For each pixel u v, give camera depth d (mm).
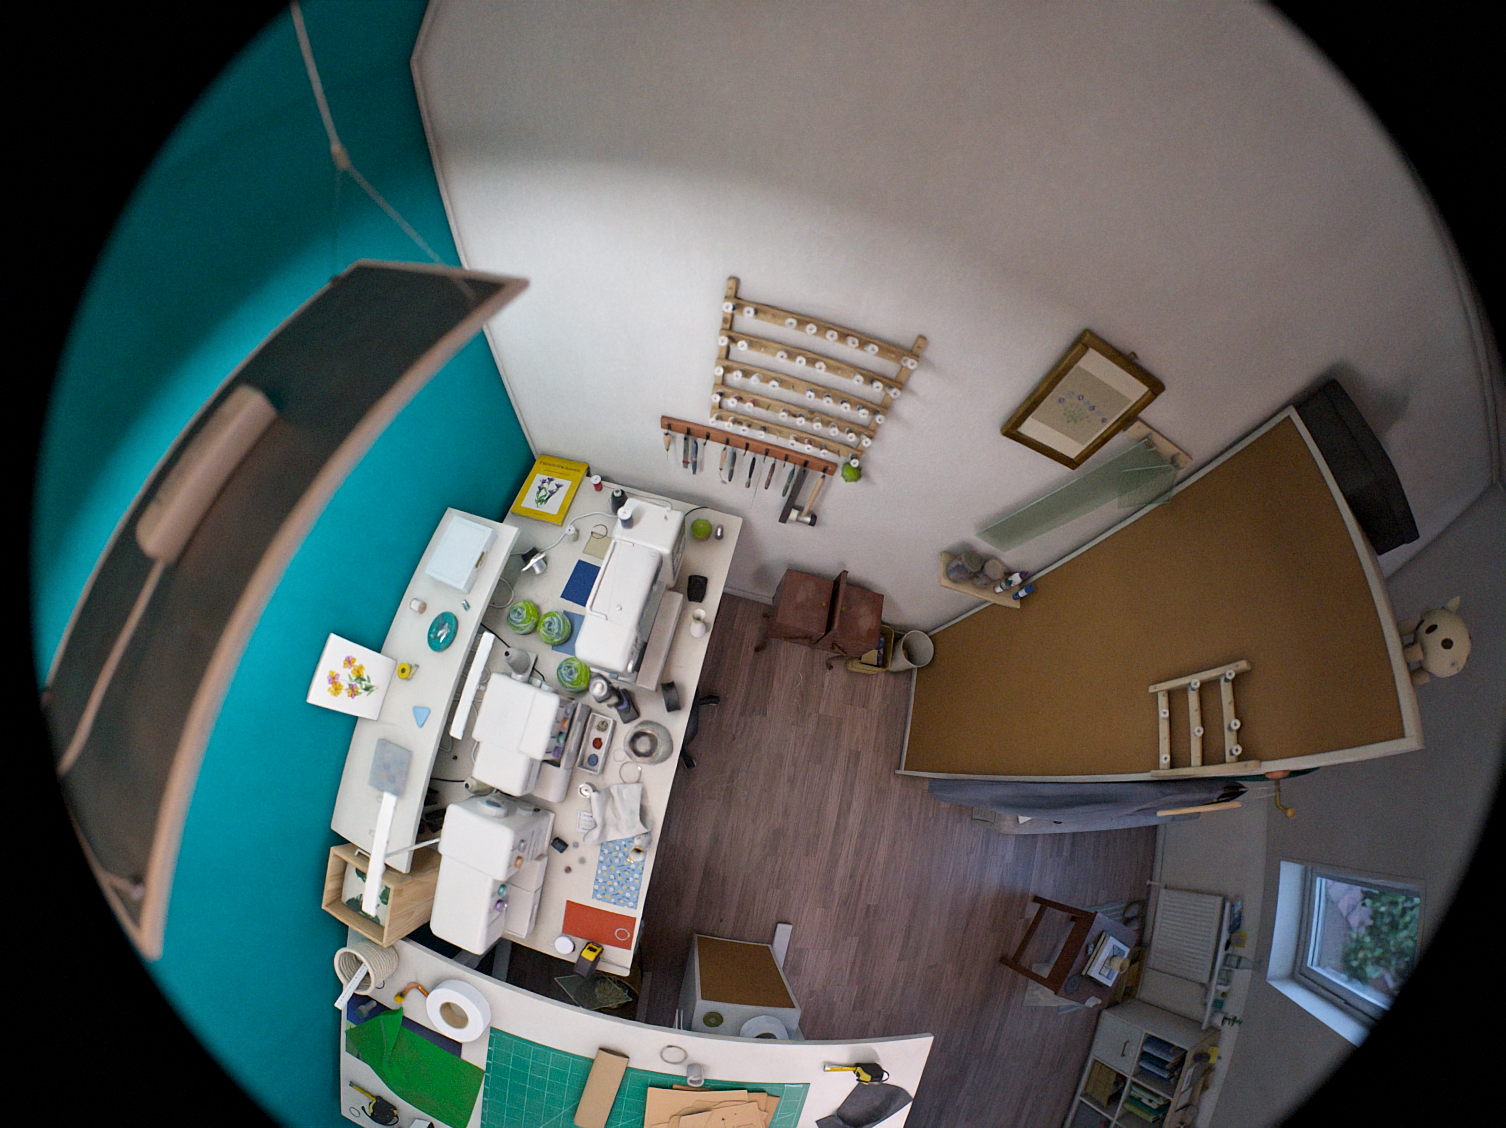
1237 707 536
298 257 291
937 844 1852
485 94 337
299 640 503
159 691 91
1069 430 799
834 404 946
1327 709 344
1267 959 810
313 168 229
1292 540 478
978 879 1796
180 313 152
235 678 350
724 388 932
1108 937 1252
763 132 432
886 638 2261
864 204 518
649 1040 599
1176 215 345
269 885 343
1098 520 1054
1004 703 1358
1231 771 498
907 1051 664
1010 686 1356
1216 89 160
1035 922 1630
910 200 494
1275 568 513
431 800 831
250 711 379
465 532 894
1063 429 803
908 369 791
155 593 107
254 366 192
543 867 838
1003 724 1323
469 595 877
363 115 242
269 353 201
